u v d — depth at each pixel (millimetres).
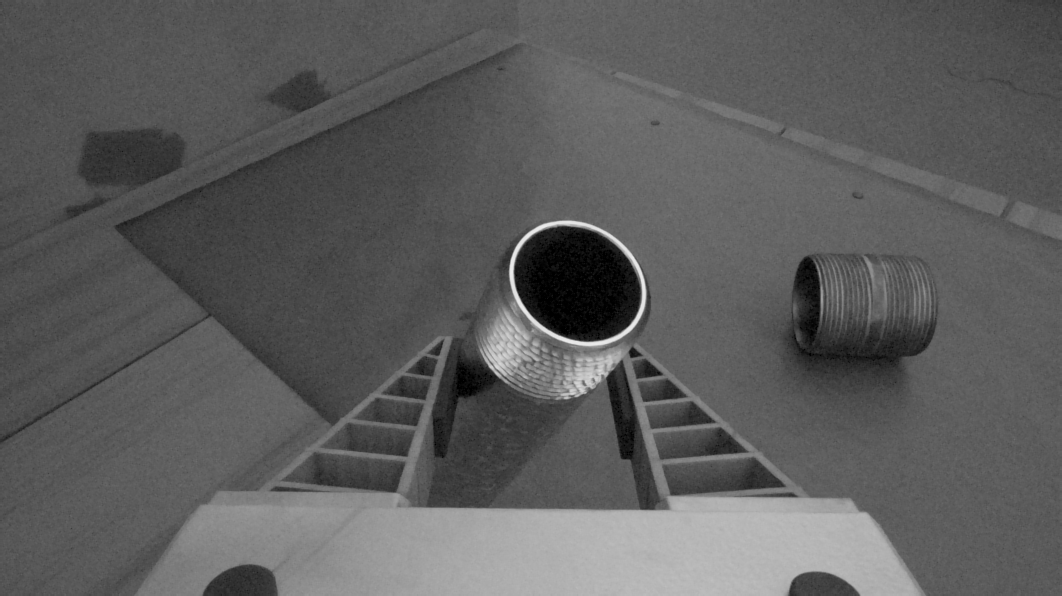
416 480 107
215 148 528
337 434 116
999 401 333
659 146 506
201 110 507
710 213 445
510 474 172
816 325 365
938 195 457
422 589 66
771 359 355
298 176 486
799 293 368
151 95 476
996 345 359
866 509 293
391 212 454
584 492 302
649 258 415
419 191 468
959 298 384
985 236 424
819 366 351
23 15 404
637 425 121
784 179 473
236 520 75
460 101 561
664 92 568
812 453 313
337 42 570
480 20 681
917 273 328
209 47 493
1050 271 400
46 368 361
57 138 443
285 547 71
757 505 95
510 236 432
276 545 71
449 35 659
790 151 497
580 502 298
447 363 143
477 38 653
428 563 69
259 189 476
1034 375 343
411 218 448
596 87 573
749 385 343
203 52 491
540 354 114
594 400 338
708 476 110
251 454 320
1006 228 429
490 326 120
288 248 428
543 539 72
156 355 366
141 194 475
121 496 305
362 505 94
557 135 520
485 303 122
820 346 337
